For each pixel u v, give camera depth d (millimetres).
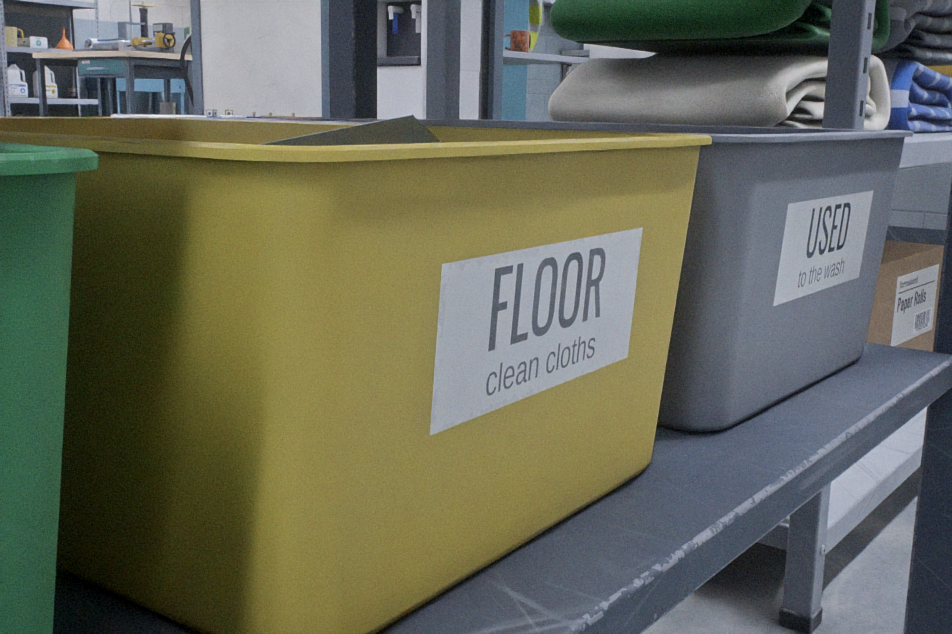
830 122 957
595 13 1156
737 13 1072
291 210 297
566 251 417
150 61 7047
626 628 408
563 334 429
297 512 325
